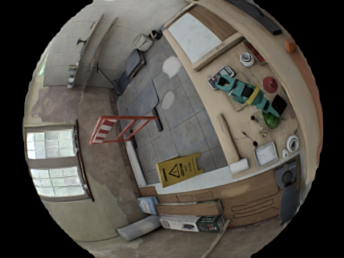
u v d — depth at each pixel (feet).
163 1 4.457
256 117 1.785
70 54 5.193
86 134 7.828
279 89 1.439
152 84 7.375
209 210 4.514
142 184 7.989
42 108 5.211
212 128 5.075
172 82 6.370
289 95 0.603
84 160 6.985
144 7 4.613
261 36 0.648
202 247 3.374
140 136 8.363
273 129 1.581
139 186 8.910
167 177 4.515
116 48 7.140
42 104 5.238
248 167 1.745
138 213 7.836
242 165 1.796
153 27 6.547
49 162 4.970
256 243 1.803
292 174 2.532
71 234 2.748
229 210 4.404
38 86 4.754
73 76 7.227
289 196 1.626
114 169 8.348
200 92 2.477
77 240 2.703
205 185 5.304
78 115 7.799
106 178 7.601
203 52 2.270
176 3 4.810
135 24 5.795
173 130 6.452
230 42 1.753
